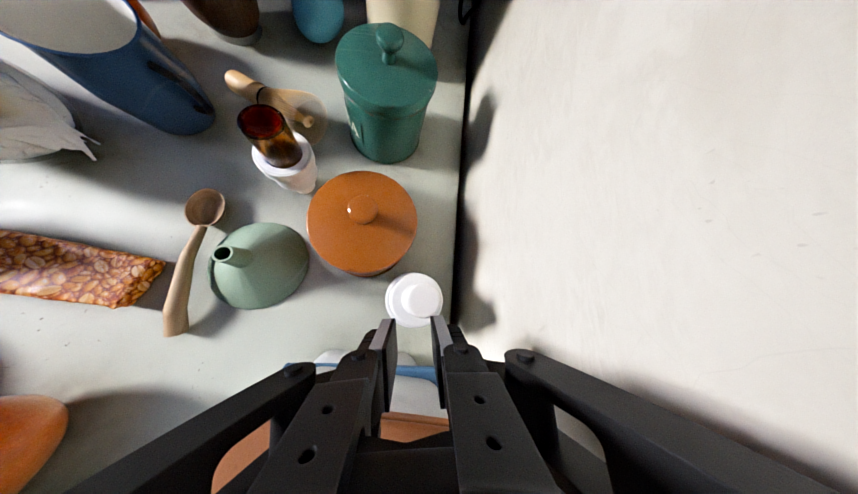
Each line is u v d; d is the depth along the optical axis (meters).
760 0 0.081
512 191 0.191
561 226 0.132
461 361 0.068
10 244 0.210
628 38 0.116
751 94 0.076
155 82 0.214
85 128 0.254
